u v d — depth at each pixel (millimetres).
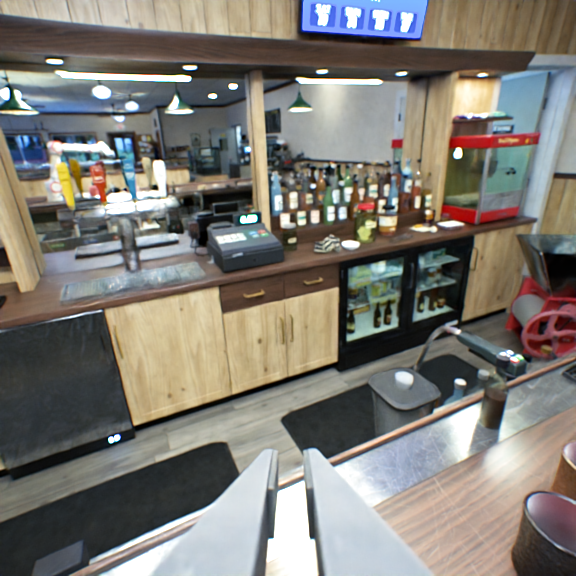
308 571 493
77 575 521
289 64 2121
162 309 1948
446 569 491
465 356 2769
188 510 1706
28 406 1798
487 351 985
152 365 2029
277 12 2251
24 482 1909
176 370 2102
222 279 2010
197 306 2027
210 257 2340
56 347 1761
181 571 70
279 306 2248
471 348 1032
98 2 1891
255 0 2180
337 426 2155
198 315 2047
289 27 2307
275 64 2088
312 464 125
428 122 2907
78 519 1699
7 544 1626
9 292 1956
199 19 2093
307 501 110
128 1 1938
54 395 1832
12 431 1806
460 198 3001
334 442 2044
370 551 75
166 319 1975
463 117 2911
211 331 2114
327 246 2372
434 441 722
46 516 1725
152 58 1834
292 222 2618
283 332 2274
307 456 135
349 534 81
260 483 110
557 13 3173
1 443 1804
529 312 2737
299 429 2148
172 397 2149
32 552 1585
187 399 2197
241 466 1926
